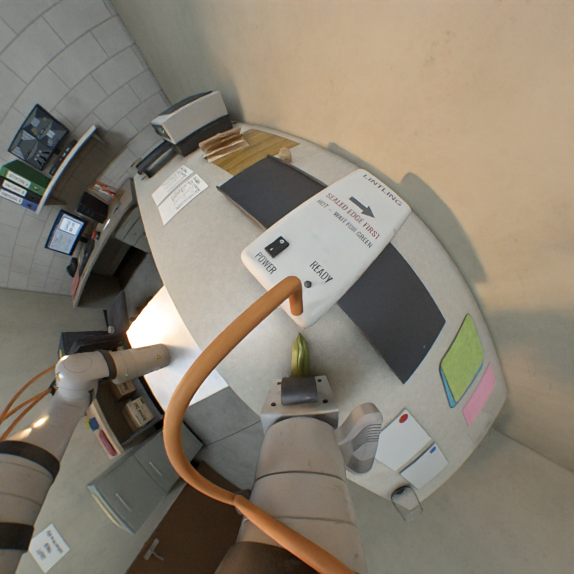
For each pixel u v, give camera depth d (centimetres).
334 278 17.7
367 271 23.0
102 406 61.8
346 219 18.8
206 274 30.2
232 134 35.1
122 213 68.2
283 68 14.1
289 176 28.0
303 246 18.7
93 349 52.8
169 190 38.0
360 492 42.0
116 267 138.0
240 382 25.9
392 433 19.1
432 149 12.6
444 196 17.4
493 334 17.3
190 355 37.7
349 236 18.3
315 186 26.8
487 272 15.5
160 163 45.7
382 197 18.9
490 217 10.2
